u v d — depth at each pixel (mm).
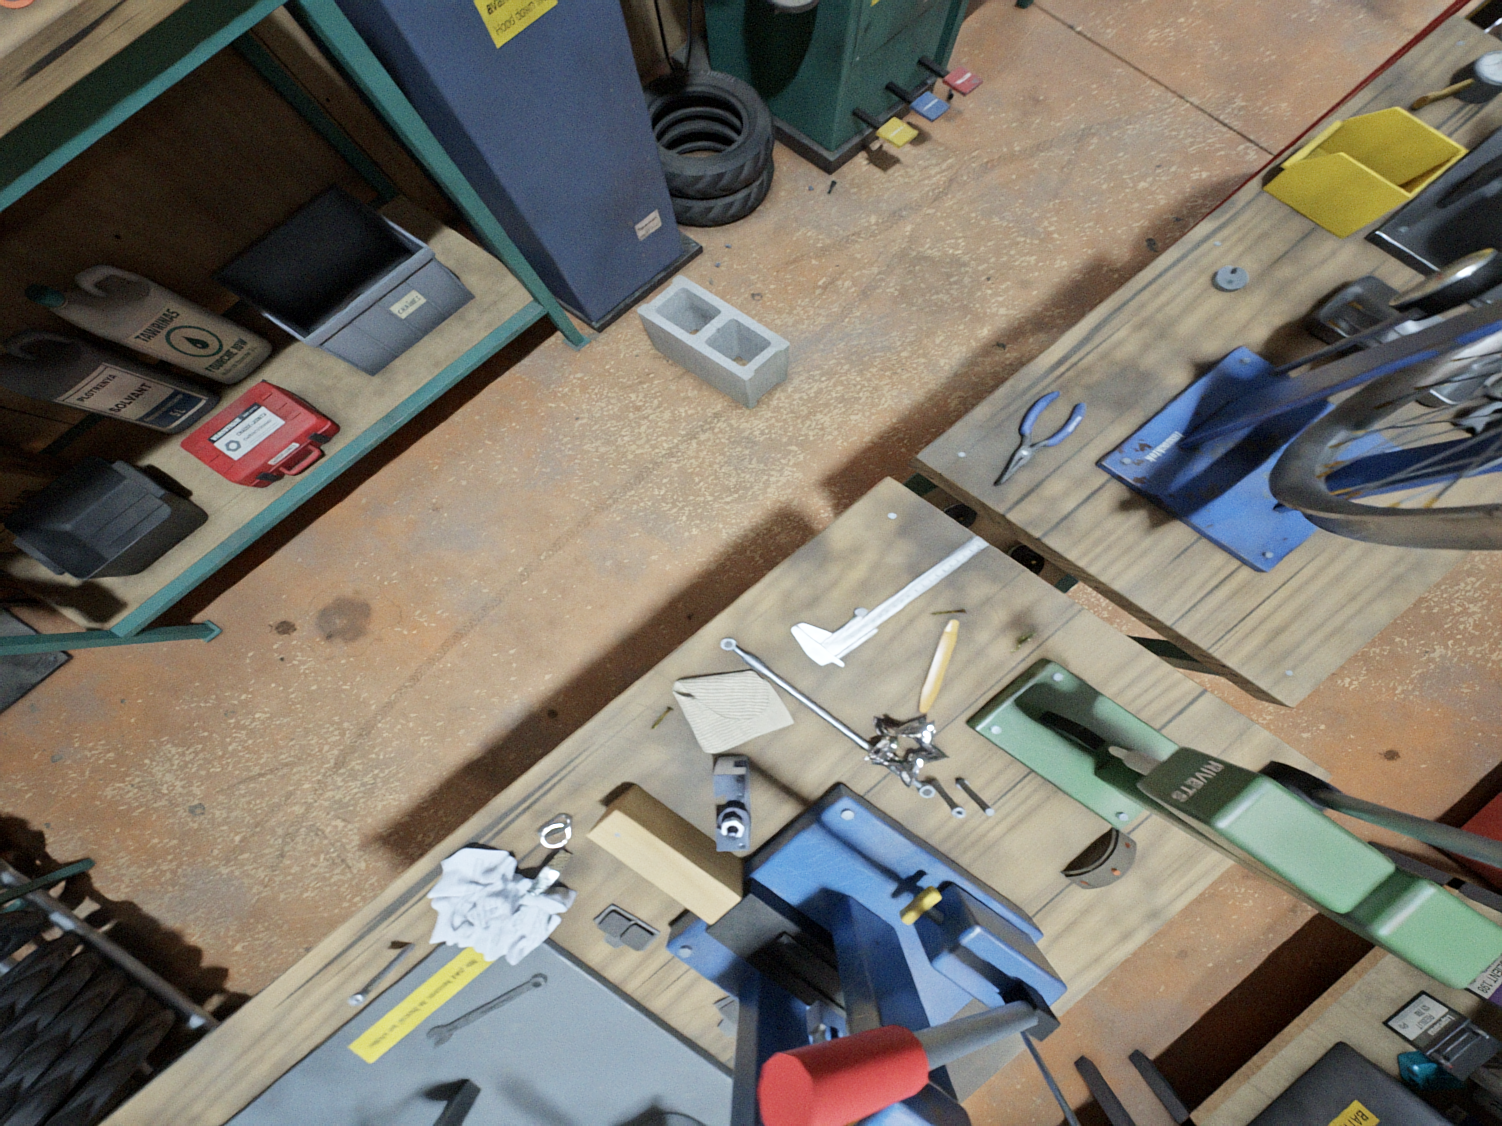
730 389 1298
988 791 445
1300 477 415
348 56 623
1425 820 205
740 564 1337
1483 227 544
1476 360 416
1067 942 437
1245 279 547
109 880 1292
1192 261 554
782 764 446
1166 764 286
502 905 414
